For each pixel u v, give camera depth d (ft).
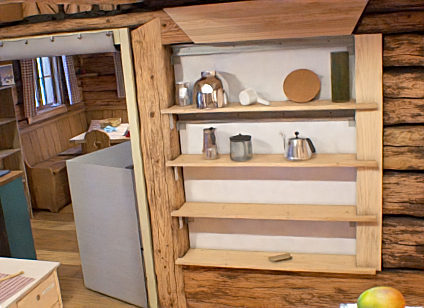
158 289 10.439
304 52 8.973
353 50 8.735
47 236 16.893
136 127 9.640
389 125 8.804
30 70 19.292
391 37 8.189
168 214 9.945
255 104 9.095
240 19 8.654
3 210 12.575
